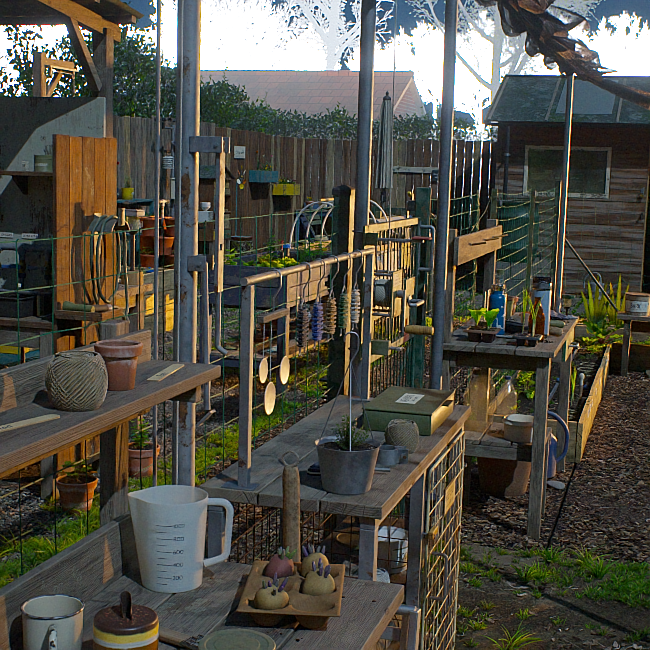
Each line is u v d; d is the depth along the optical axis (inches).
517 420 184.85
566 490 210.79
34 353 304.54
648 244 600.09
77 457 194.76
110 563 71.79
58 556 66.07
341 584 69.12
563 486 205.95
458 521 121.52
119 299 223.99
